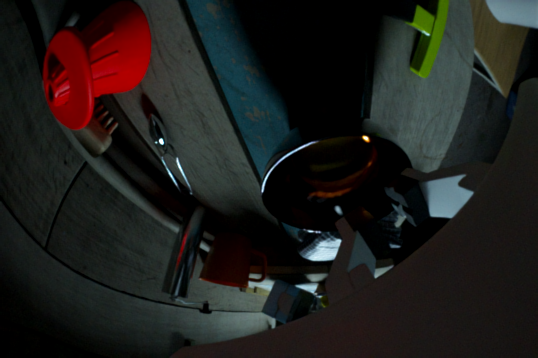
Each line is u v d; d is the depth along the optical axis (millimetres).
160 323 308
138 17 82
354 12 93
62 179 157
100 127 152
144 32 97
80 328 98
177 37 113
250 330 785
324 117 113
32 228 72
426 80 124
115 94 149
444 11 51
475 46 113
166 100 165
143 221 344
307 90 155
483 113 668
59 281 104
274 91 158
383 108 160
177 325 359
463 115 756
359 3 81
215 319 533
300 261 532
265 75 146
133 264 292
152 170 262
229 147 219
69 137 154
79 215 189
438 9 53
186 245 280
